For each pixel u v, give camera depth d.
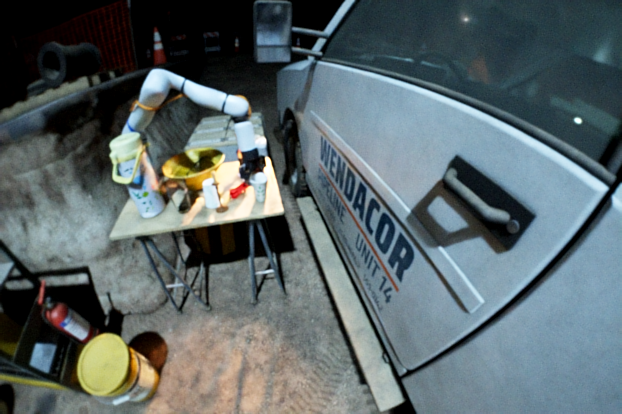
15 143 0.699
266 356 1.169
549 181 0.222
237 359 1.137
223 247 1.597
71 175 0.976
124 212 0.896
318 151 1.254
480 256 0.360
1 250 0.490
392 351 0.738
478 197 0.321
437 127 0.421
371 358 0.843
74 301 1.095
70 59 1.096
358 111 0.738
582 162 0.178
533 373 0.232
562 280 0.208
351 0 0.748
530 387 0.231
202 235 1.560
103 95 1.319
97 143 1.245
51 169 0.872
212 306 1.388
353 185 0.880
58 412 0.607
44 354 0.669
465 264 0.398
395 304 0.681
